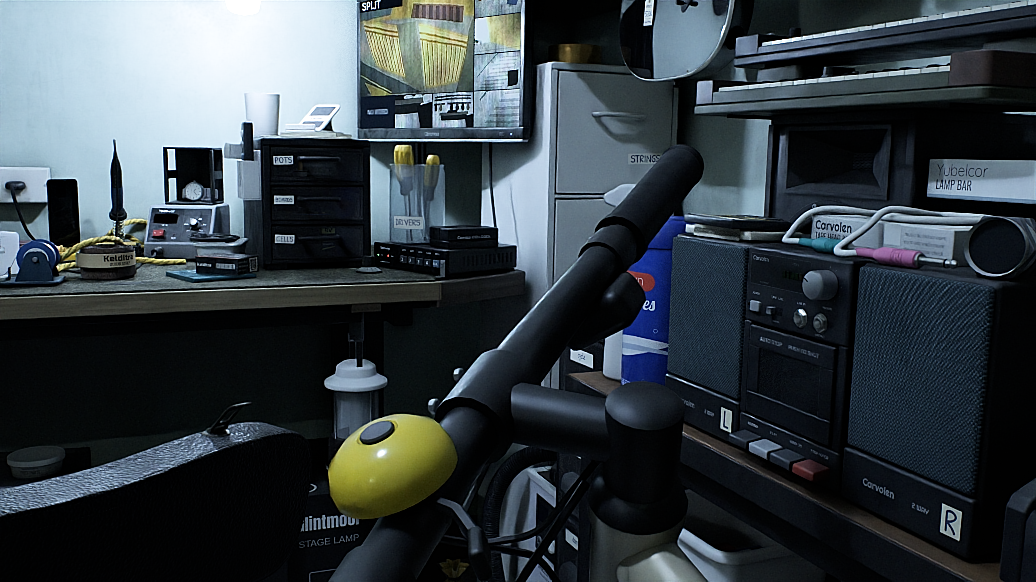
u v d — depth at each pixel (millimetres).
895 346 692
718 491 907
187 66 1948
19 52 1828
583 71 1706
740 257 863
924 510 670
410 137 1950
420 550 362
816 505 750
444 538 533
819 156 1086
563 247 1728
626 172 1757
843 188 1033
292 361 2119
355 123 2099
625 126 1742
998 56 785
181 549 854
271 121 1843
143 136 1934
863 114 989
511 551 580
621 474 445
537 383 487
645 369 1028
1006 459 637
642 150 1763
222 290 1449
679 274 957
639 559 456
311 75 2047
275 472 973
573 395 461
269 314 1499
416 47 1913
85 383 1958
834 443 756
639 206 610
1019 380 631
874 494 717
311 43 2038
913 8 1286
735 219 877
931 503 665
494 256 1693
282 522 1001
